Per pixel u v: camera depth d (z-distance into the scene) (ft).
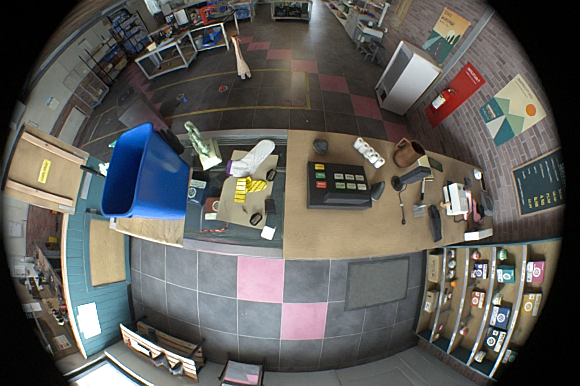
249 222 2.323
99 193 3.487
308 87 7.035
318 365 3.991
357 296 4.726
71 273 1.817
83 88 4.999
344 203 2.130
